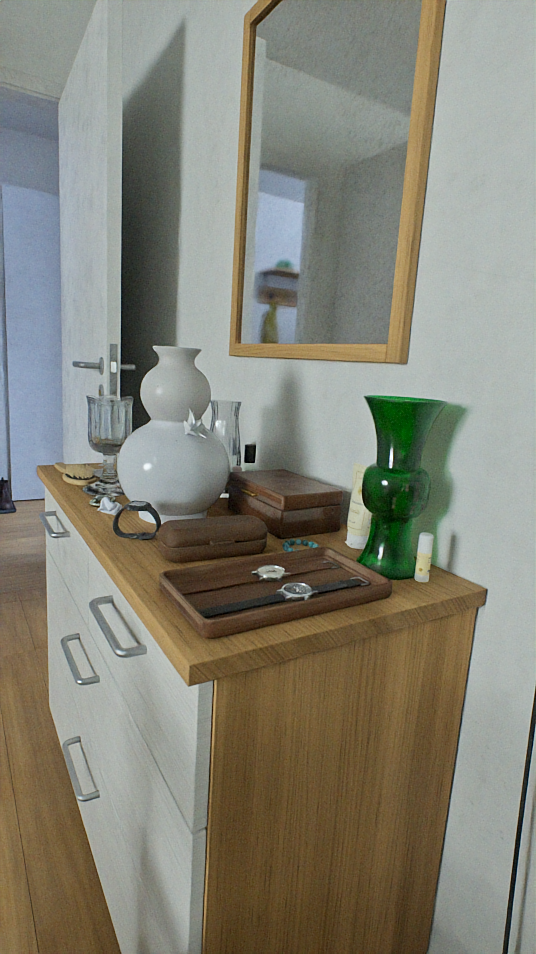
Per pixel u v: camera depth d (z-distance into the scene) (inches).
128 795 31.10
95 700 37.64
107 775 35.52
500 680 28.92
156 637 23.32
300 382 43.88
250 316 49.53
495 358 28.25
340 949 29.38
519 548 27.57
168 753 24.60
